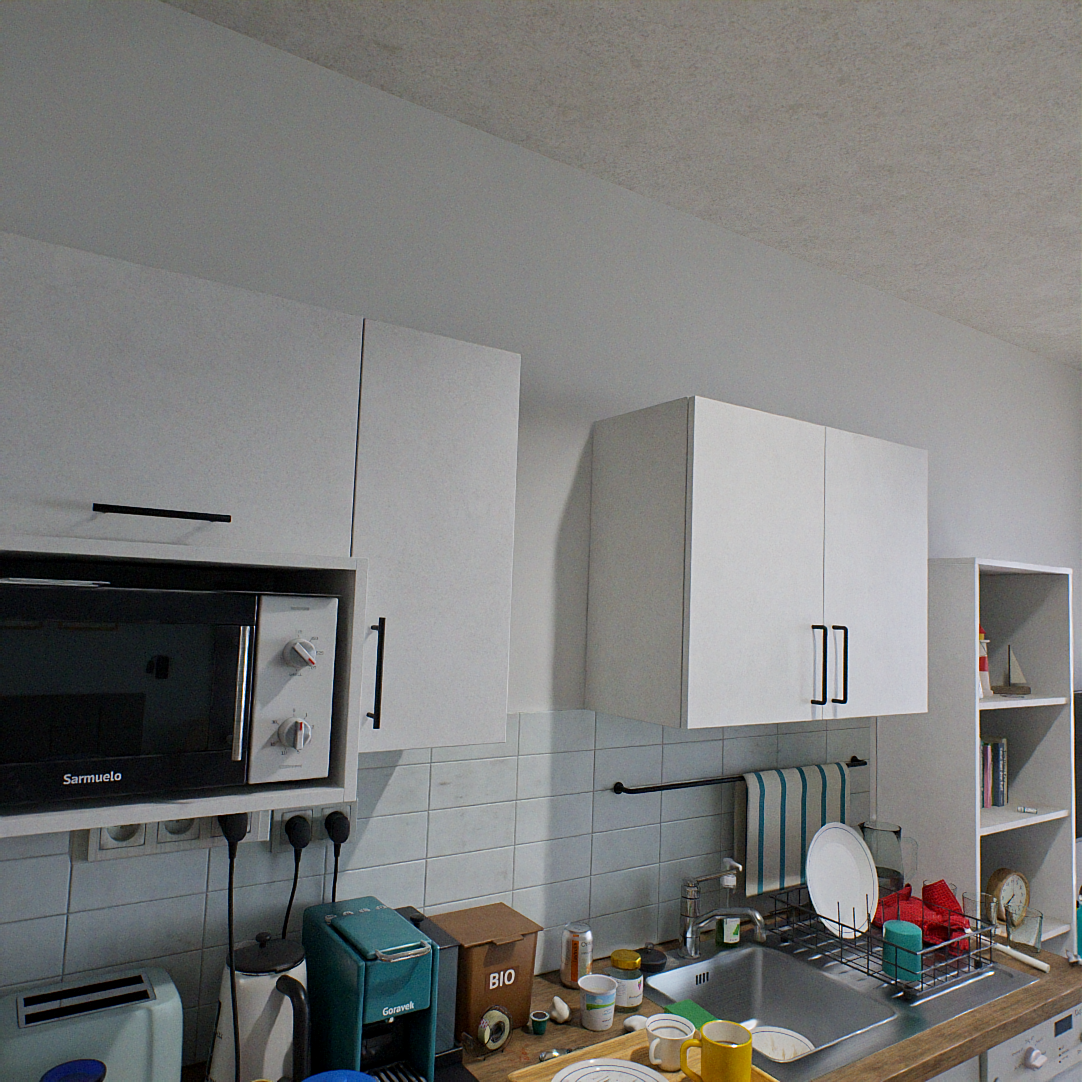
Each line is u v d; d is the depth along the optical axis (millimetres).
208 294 1118
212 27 1458
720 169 1881
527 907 1731
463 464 1326
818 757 2272
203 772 1034
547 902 1759
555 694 1802
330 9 1416
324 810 1491
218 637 1051
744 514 1684
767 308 2247
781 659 1727
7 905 1229
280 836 1446
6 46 1283
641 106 1657
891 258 2312
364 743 1213
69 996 1221
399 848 1578
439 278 1689
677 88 1596
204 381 1110
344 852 1518
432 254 1682
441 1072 1339
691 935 1849
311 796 1096
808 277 2351
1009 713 2629
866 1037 1529
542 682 1785
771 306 2257
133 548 990
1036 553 3010
